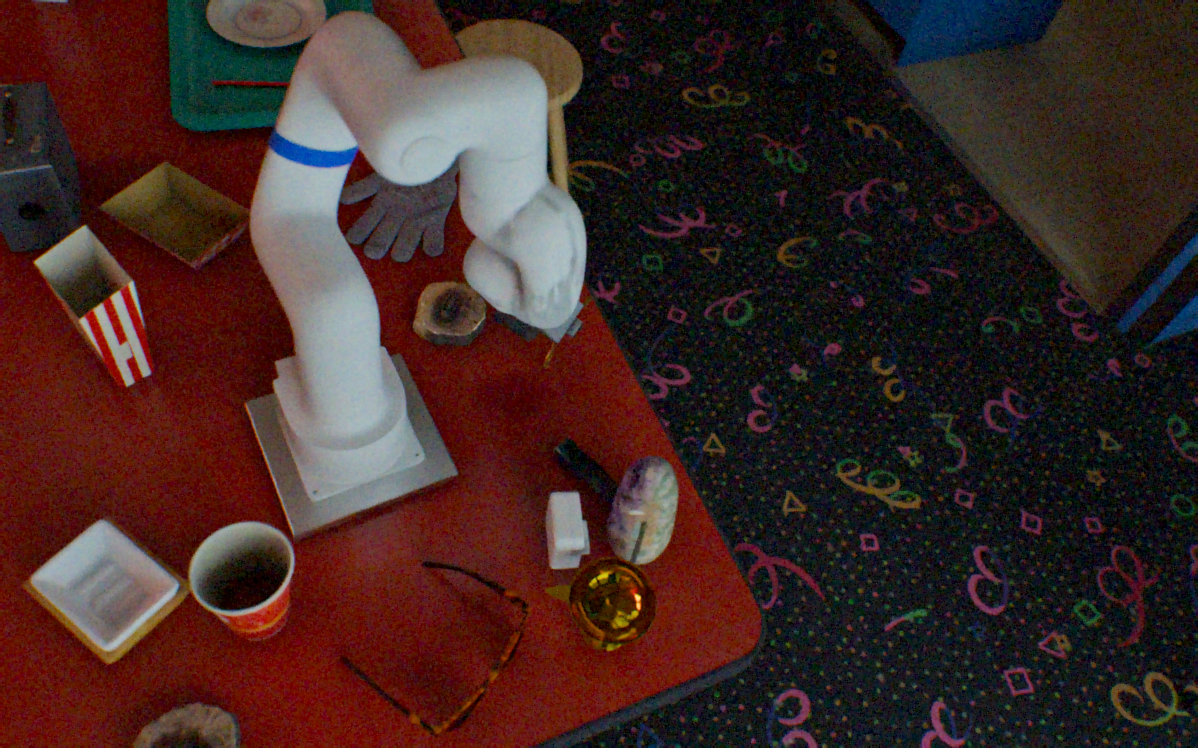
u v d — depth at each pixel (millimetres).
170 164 1330
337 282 867
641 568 1060
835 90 2859
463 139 784
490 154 819
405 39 1561
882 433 2129
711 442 2055
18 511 1009
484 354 1206
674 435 2053
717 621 1035
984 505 2051
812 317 2308
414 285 1258
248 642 960
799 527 1960
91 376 1116
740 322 2270
